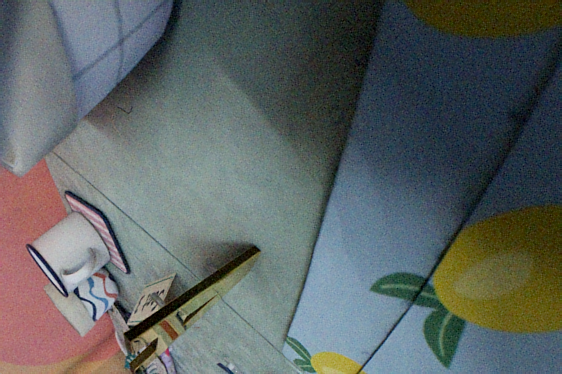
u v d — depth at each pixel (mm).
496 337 116
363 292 160
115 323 902
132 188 317
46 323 876
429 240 118
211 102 175
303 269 202
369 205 130
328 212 148
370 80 101
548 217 83
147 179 283
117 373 1271
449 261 114
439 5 75
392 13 85
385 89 100
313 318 207
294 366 290
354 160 123
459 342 131
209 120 185
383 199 123
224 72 156
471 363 132
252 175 187
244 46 139
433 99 90
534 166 80
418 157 104
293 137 150
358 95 116
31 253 523
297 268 206
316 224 172
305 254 193
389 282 143
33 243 481
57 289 541
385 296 150
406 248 127
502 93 77
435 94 89
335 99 124
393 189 118
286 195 176
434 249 118
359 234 142
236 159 188
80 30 119
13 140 132
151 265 410
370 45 103
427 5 77
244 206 209
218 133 186
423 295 131
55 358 1029
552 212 82
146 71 197
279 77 136
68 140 361
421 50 85
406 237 124
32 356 945
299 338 234
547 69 67
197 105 184
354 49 107
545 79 69
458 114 88
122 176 317
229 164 195
